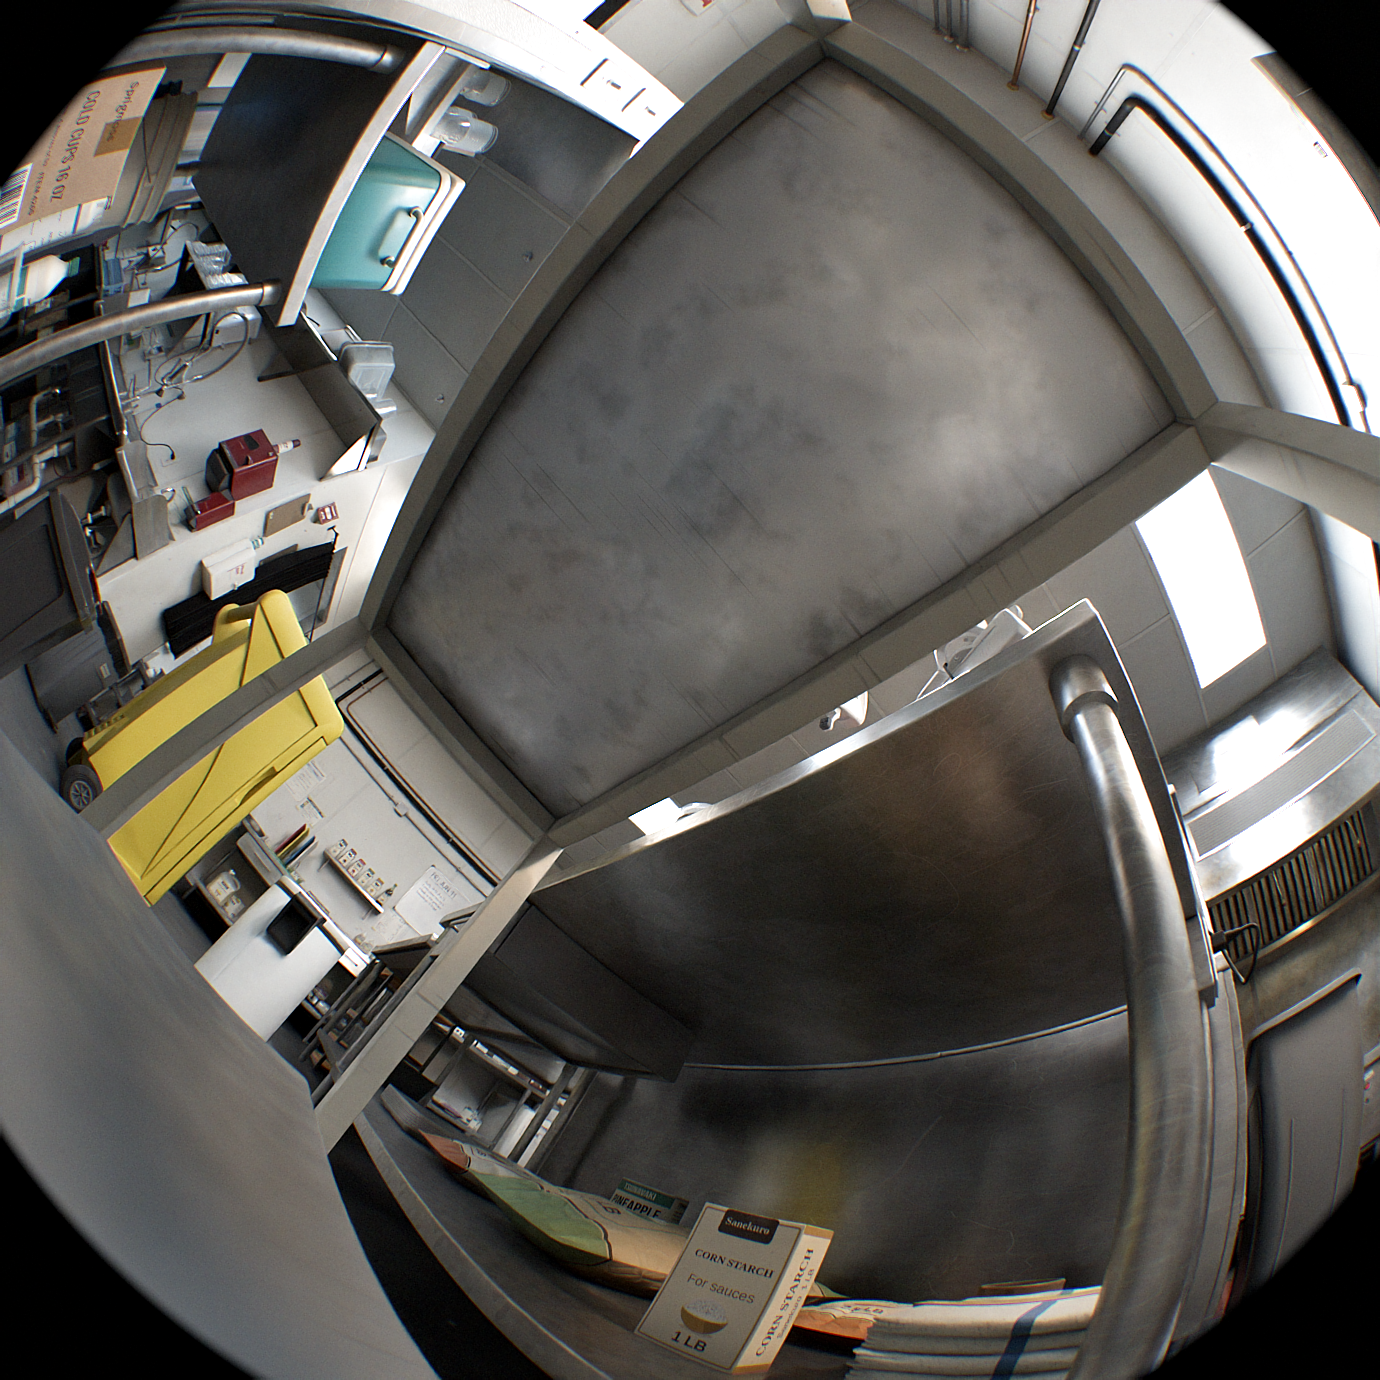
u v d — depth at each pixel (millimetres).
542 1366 85
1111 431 284
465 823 4903
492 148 959
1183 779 2155
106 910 138
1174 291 1324
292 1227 52
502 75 796
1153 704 2336
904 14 975
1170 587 2029
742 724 496
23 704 697
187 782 1280
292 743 1731
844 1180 663
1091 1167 367
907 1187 569
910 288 297
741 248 323
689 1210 766
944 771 511
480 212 2379
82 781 833
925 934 638
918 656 398
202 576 2002
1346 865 1154
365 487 2896
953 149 221
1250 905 1692
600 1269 280
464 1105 3262
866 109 224
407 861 4277
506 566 559
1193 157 559
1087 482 310
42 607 585
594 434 447
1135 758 414
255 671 1580
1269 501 1519
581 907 939
